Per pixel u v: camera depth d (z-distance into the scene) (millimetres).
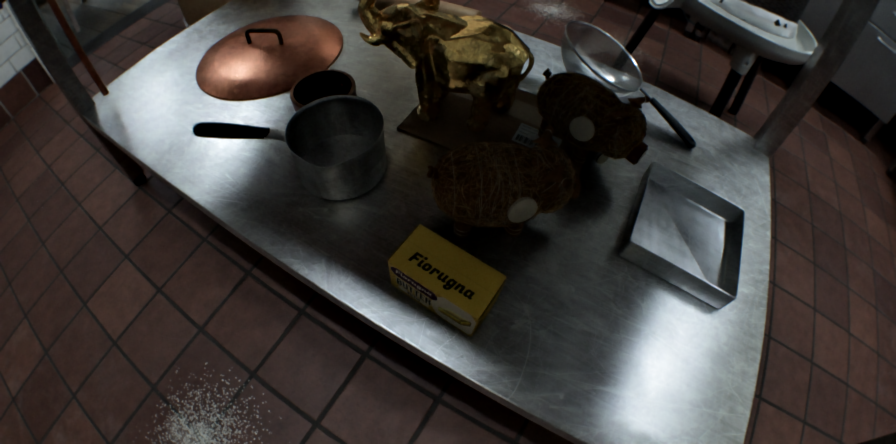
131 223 887
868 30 795
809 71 465
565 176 427
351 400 676
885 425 531
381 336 742
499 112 655
